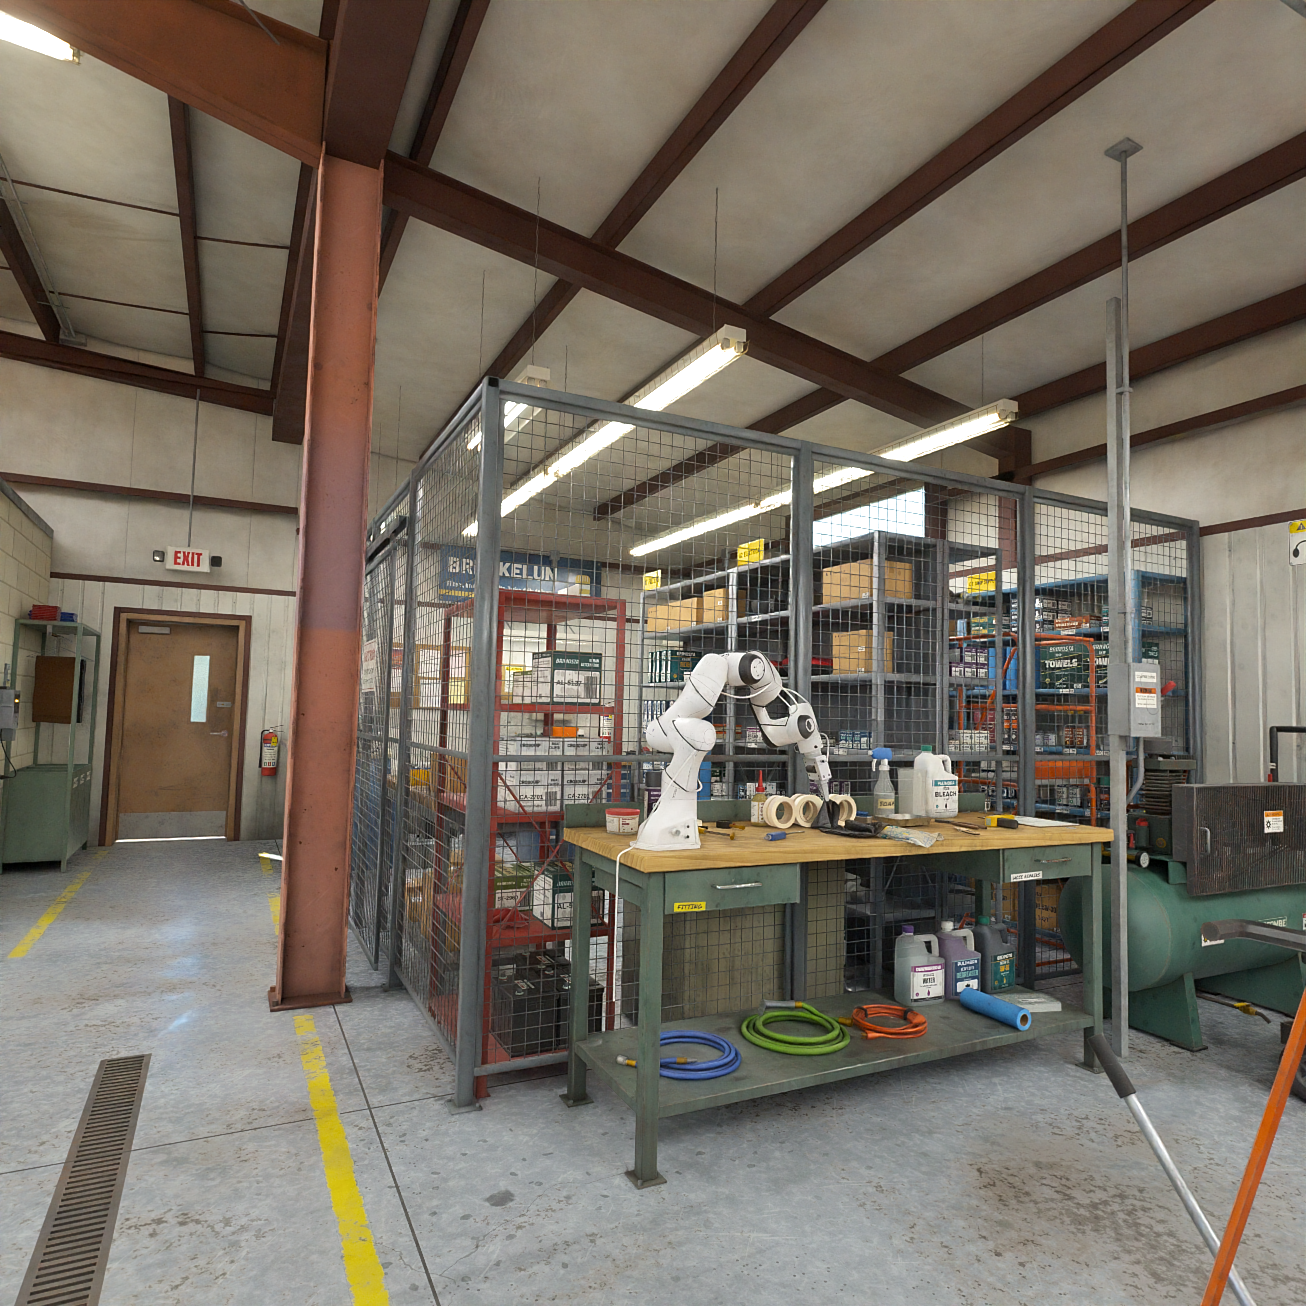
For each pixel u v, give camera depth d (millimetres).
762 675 2759
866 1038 2922
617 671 3108
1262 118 3292
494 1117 2717
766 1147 2571
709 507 9094
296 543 8543
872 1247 2098
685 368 4263
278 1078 2960
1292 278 4175
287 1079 2954
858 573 3901
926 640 3792
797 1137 2637
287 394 7060
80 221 5905
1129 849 3598
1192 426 4778
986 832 3079
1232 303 4434
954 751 3900
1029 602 4069
